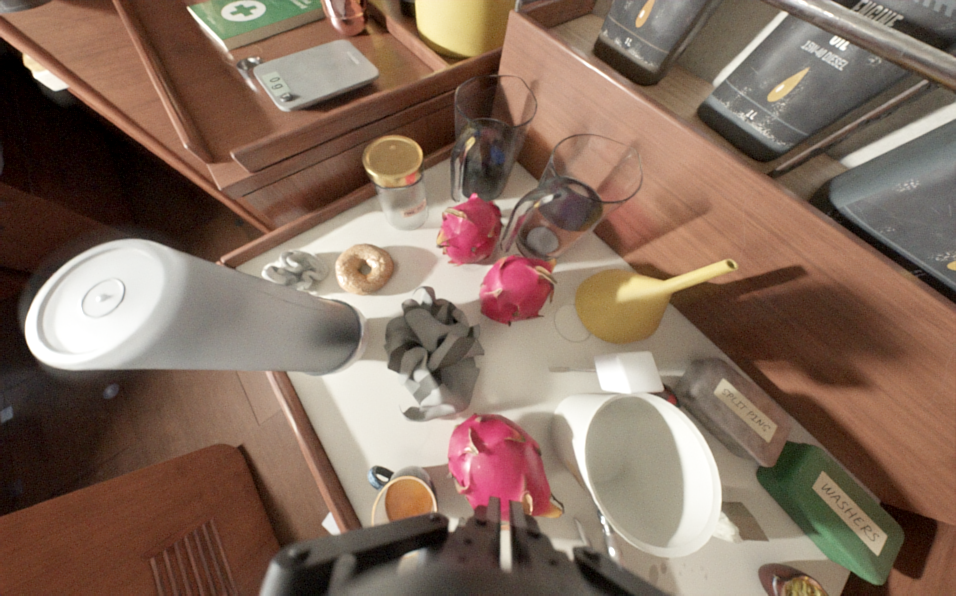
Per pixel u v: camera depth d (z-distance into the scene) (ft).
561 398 0.955
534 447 0.698
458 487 0.631
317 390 0.920
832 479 0.809
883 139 0.788
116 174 4.606
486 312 0.893
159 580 1.853
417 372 0.864
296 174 1.012
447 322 1.017
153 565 1.876
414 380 0.936
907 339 0.622
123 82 1.693
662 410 0.718
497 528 0.285
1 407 3.180
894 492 0.832
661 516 0.666
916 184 0.555
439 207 1.261
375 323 1.024
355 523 0.771
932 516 0.784
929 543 0.803
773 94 0.732
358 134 1.041
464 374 0.956
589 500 0.840
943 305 0.553
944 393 0.622
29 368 3.363
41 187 3.201
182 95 1.053
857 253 0.609
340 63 1.095
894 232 0.607
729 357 1.041
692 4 0.746
